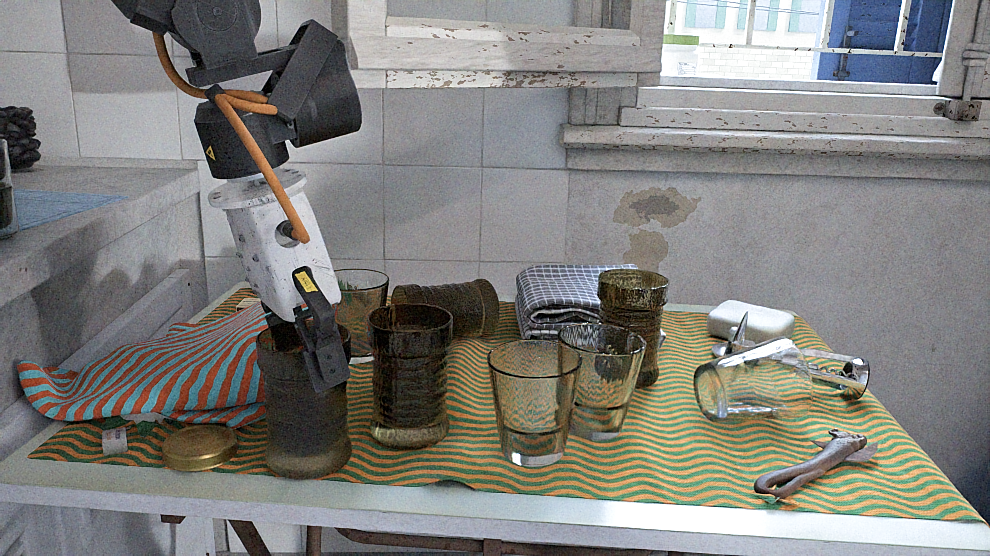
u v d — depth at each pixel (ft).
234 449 2.232
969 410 4.479
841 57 5.283
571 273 3.359
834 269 4.167
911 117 3.853
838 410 2.662
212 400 2.347
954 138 3.874
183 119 3.715
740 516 2.038
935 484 2.201
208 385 2.329
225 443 2.218
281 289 1.867
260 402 2.444
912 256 4.171
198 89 1.792
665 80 3.926
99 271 3.034
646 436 2.437
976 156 3.844
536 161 3.876
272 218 1.818
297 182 1.881
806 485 2.188
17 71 3.606
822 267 4.159
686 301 4.172
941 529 2.008
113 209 2.874
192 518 3.982
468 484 2.105
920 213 4.100
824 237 4.109
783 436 2.467
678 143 3.728
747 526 1.995
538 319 3.040
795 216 4.064
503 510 2.028
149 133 3.726
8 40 3.563
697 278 4.136
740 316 3.244
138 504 2.055
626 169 3.873
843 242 4.123
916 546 1.938
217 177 1.837
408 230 3.944
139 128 3.716
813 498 2.125
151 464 2.170
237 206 1.820
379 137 3.795
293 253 1.857
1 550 2.231
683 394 2.746
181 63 3.639
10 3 3.516
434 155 3.838
